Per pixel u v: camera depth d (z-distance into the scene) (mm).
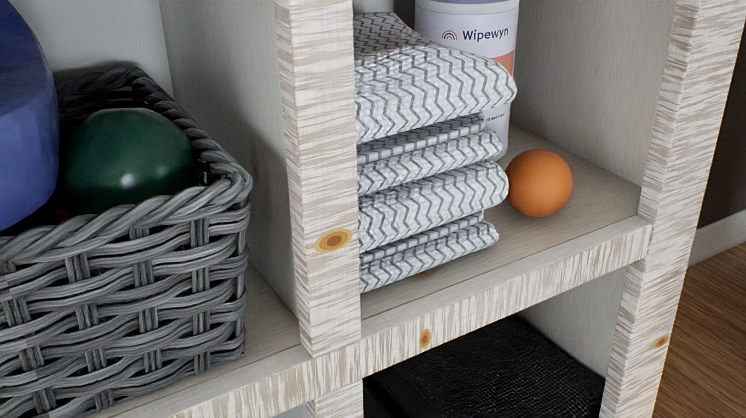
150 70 668
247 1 462
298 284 485
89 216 395
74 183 440
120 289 460
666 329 752
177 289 443
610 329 814
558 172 635
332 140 434
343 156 443
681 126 617
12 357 443
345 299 493
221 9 508
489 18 688
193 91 625
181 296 446
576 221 663
